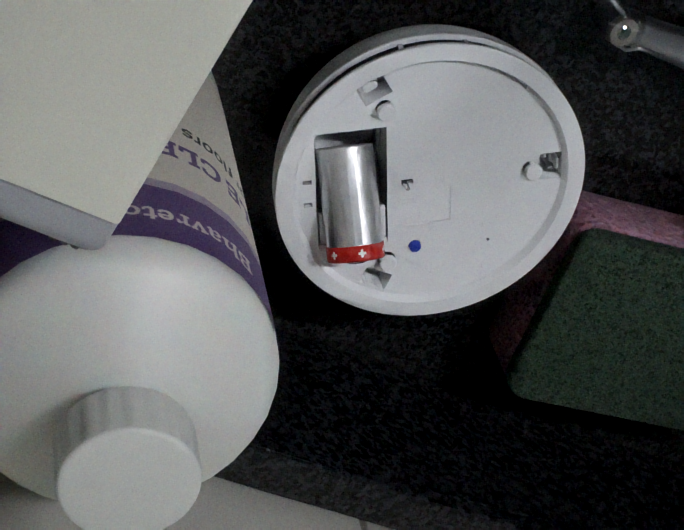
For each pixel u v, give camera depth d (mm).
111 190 317
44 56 299
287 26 492
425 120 475
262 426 500
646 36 496
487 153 484
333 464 503
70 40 298
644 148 538
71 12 295
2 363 372
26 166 311
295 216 483
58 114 306
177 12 298
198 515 475
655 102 529
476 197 493
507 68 466
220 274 377
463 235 499
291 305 550
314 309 552
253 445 490
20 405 374
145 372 370
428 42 470
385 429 534
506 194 494
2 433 381
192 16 299
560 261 529
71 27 296
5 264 375
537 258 506
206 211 395
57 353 368
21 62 299
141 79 305
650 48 500
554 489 558
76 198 316
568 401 551
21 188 313
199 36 302
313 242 492
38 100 303
